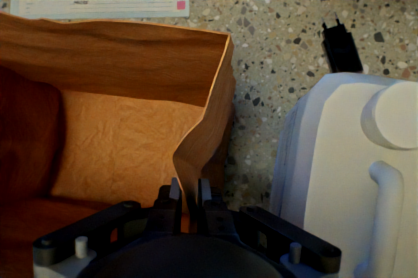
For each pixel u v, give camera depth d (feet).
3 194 1.565
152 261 0.373
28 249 1.061
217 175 1.833
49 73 1.510
